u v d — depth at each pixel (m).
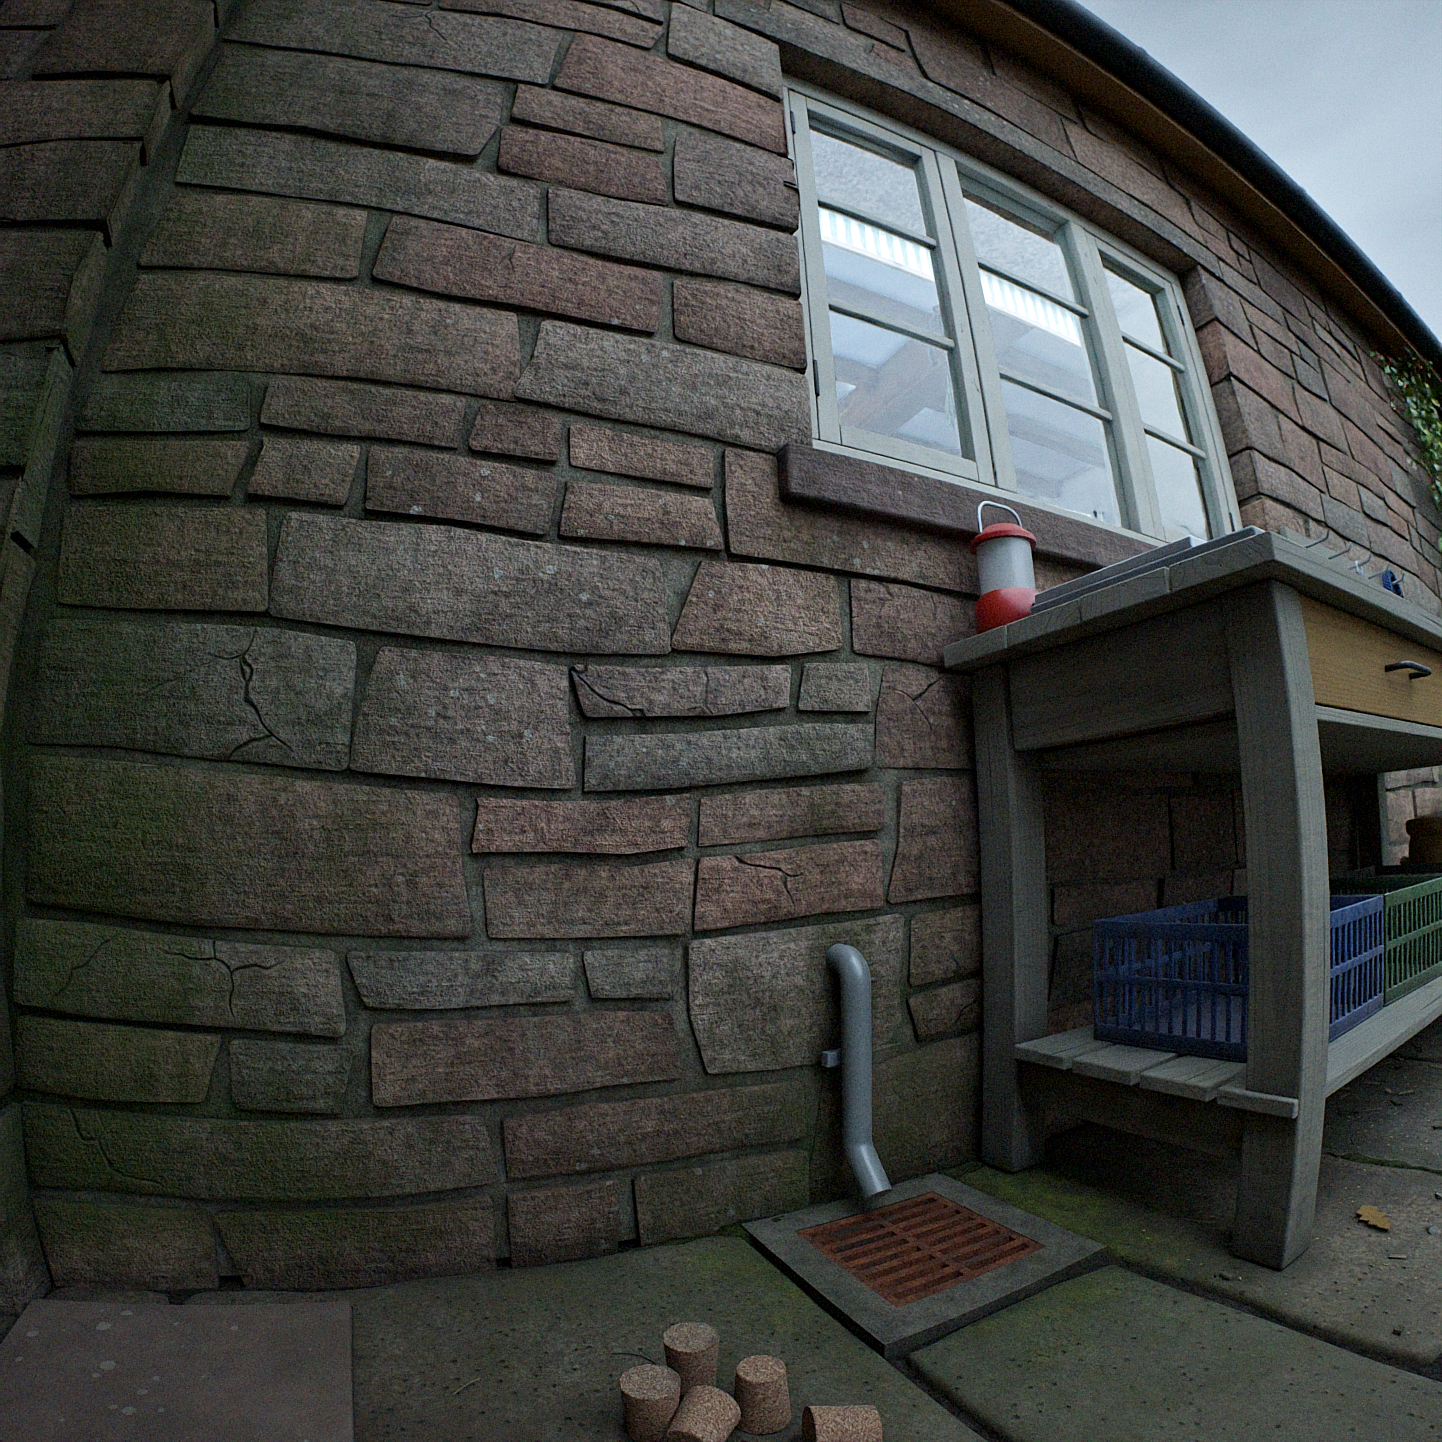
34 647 0.681
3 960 0.627
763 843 1.022
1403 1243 0.593
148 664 0.727
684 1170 0.908
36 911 0.652
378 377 0.876
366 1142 0.761
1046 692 1.040
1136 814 1.330
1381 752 1.124
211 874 0.734
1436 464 2.496
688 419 1.050
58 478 0.704
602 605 0.961
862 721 1.111
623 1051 0.901
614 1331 0.665
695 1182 0.910
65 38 0.630
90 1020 0.662
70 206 0.641
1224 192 1.996
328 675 0.812
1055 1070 0.977
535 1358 0.609
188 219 0.780
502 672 0.894
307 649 0.804
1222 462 1.812
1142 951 0.950
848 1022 0.975
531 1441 0.489
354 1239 0.734
